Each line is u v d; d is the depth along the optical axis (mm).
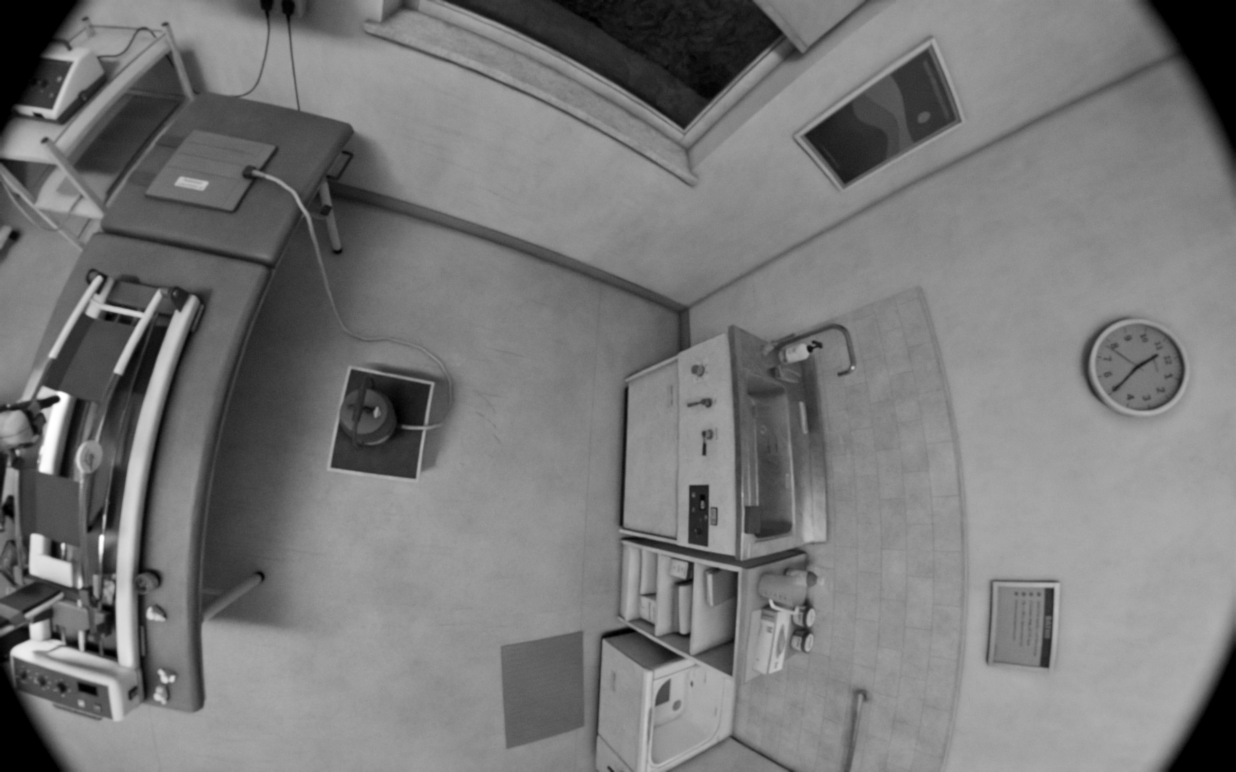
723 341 1298
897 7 504
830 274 1454
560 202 1485
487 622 1330
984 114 691
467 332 1578
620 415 1970
